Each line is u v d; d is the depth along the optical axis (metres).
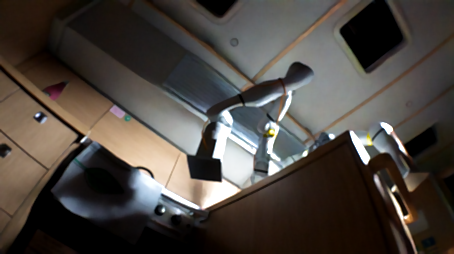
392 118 1.537
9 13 0.550
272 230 0.466
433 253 1.391
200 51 1.437
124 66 1.147
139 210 0.557
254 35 1.310
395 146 0.641
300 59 1.370
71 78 1.084
